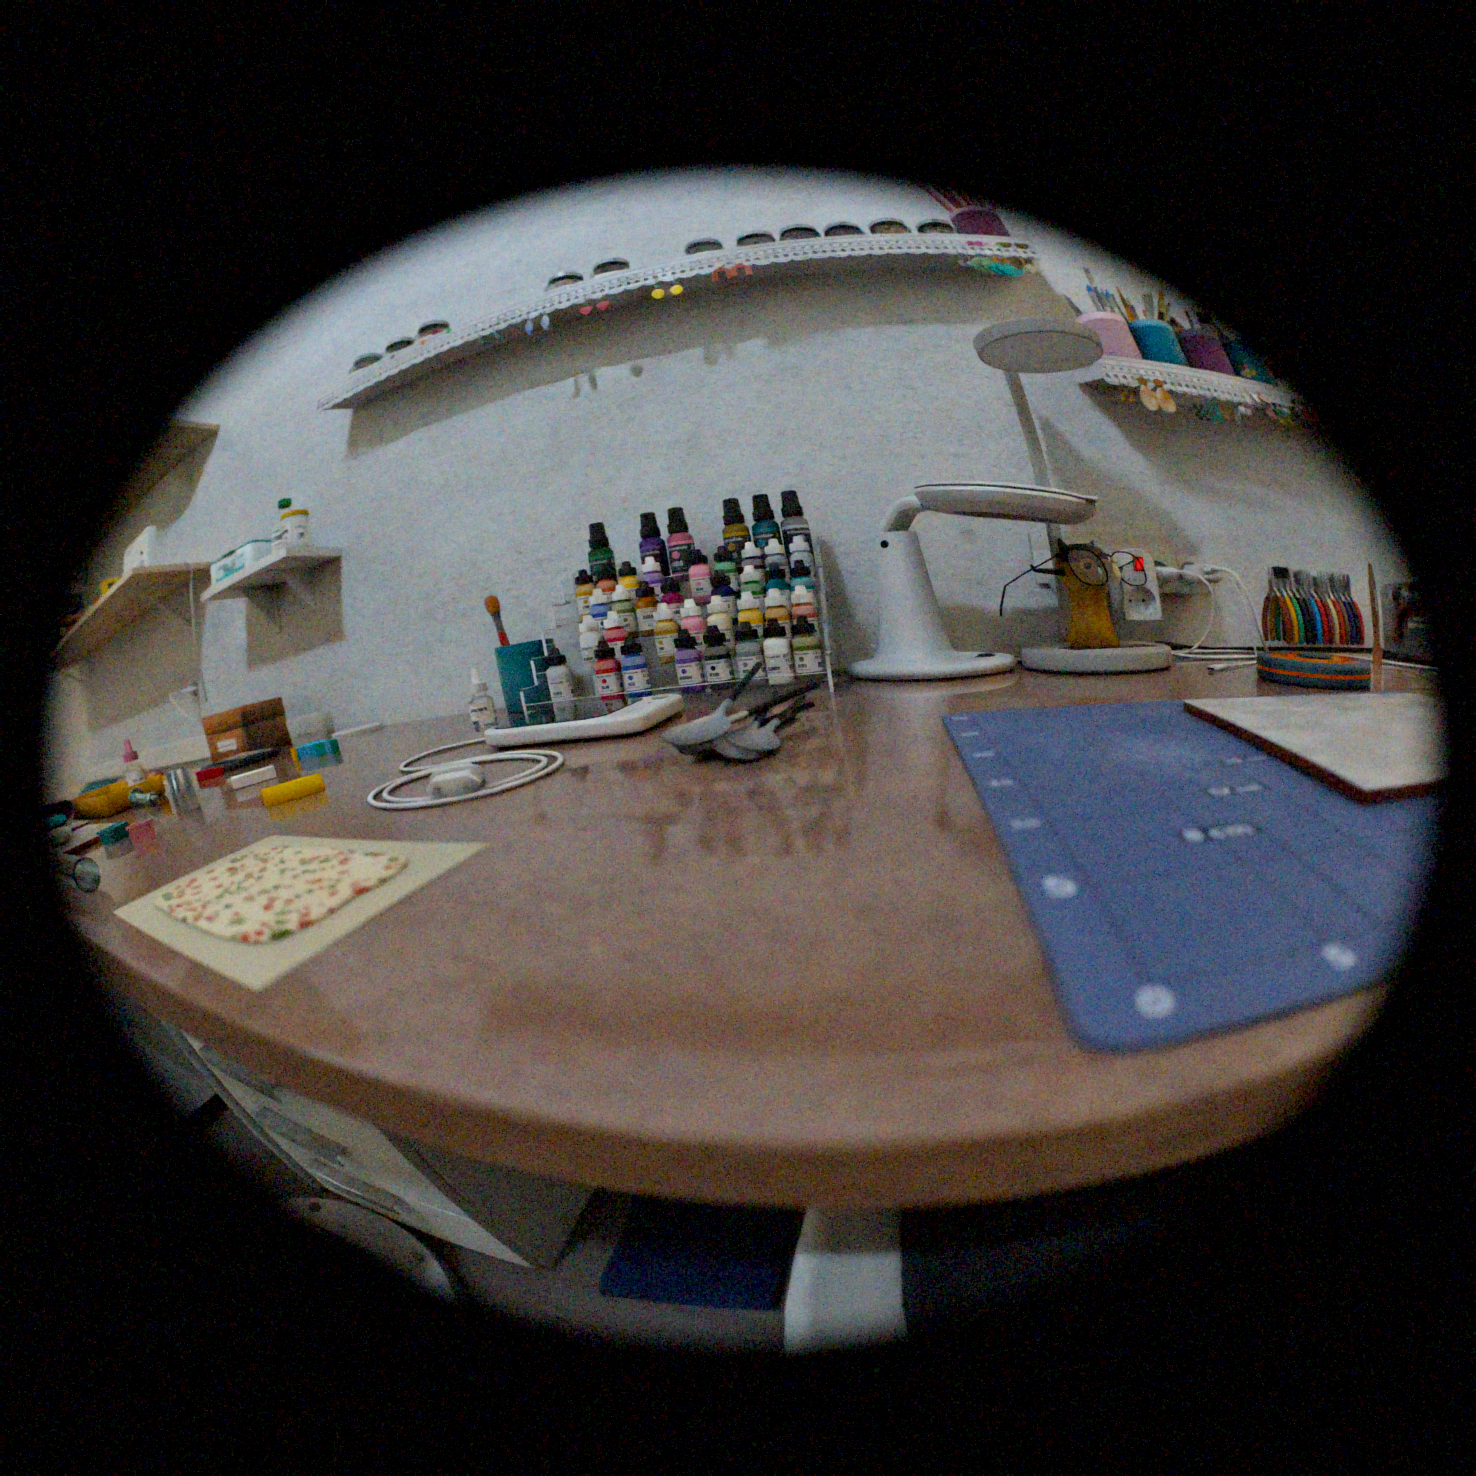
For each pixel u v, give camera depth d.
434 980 0.136
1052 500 0.442
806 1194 0.082
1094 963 0.107
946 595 0.747
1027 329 0.407
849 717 0.439
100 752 1.281
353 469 0.824
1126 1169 0.071
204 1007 0.113
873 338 0.641
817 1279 0.197
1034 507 0.452
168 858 0.263
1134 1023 0.085
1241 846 0.139
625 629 0.686
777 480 0.737
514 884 0.199
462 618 0.873
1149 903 0.124
